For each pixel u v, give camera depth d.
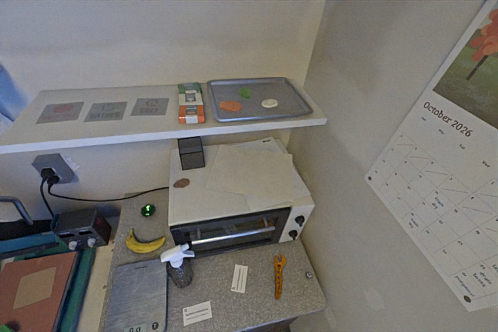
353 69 0.530
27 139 0.465
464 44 0.309
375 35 0.457
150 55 0.606
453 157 0.339
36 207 0.925
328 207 0.706
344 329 0.695
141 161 0.868
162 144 0.831
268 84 0.698
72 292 0.773
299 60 0.708
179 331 0.642
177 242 0.654
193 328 0.649
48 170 0.734
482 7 0.286
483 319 0.327
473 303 0.334
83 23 0.527
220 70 0.677
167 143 0.833
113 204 1.015
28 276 0.749
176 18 0.559
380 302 0.529
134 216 0.896
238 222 0.646
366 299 0.577
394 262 0.475
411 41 0.385
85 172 0.848
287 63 0.707
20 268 0.769
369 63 0.481
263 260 0.799
